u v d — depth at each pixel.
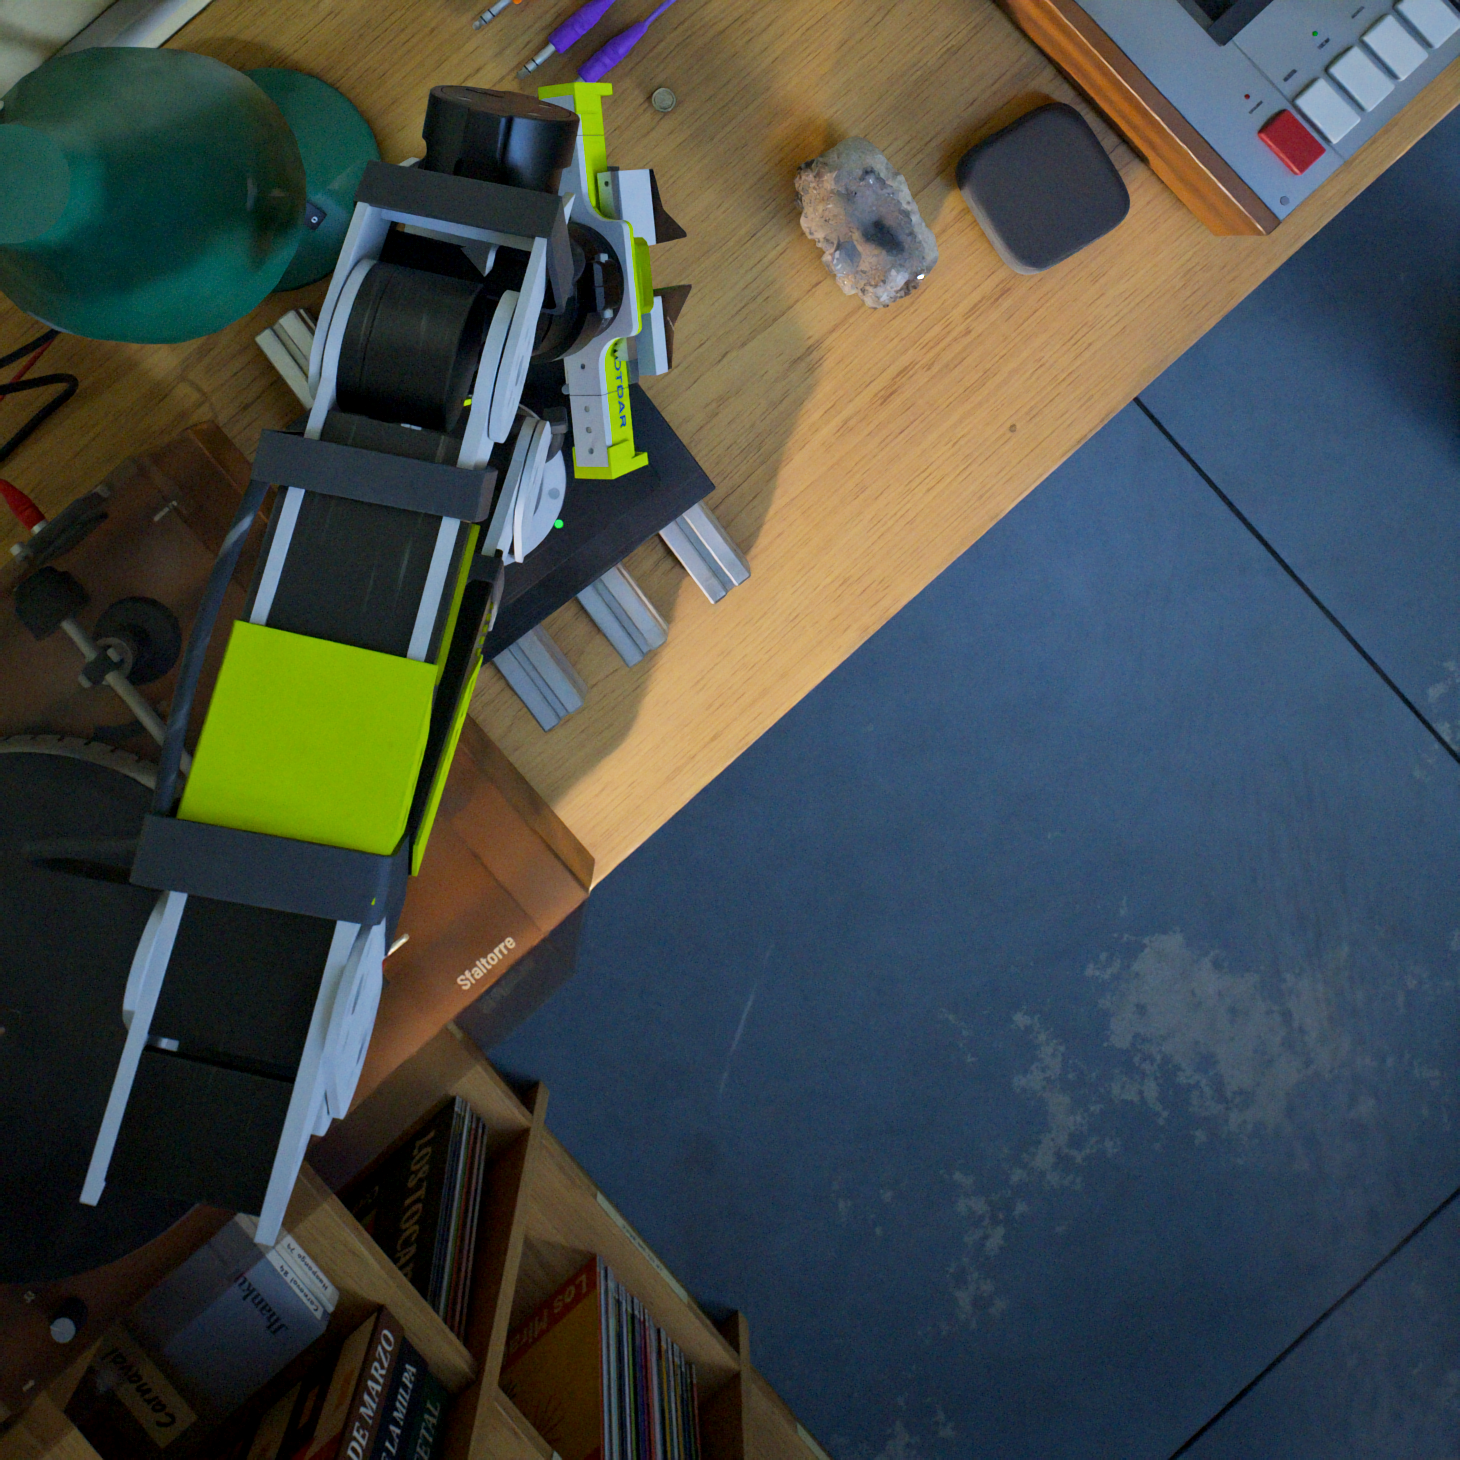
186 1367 1.182
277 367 0.835
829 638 0.860
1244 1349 1.638
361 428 0.479
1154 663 1.670
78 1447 0.859
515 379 0.498
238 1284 1.185
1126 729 1.667
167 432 0.864
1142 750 1.666
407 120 0.872
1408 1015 1.654
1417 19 0.784
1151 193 0.871
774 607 0.861
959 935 1.656
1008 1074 1.650
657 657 0.859
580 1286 1.530
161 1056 0.424
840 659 0.860
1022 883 1.659
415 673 0.455
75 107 0.529
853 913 1.657
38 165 0.491
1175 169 0.826
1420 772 1.665
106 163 0.513
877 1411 1.634
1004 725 1.666
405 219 0.520
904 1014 1.653
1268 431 1.681
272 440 0.466
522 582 0.809
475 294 0.494
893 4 0.876
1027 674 1.669
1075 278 0.869
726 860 1.659
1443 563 1.675
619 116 0.873
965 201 0.860
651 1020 1.652
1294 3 0.790
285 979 0.432
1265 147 0.787
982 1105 1.648
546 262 0.515
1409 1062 1.651
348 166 0.853
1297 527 1.677
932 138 0.873
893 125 0.873
